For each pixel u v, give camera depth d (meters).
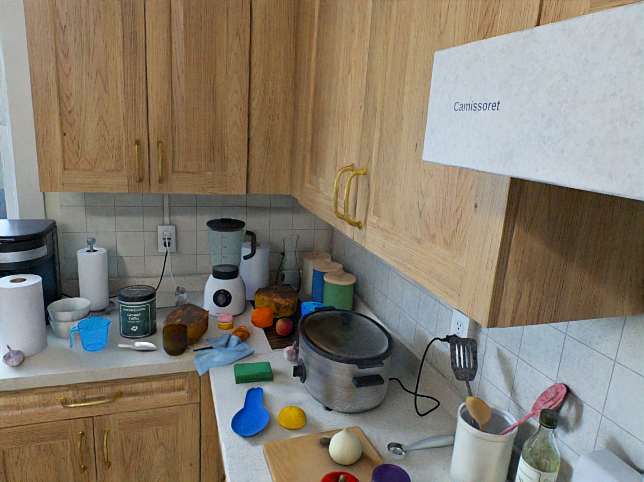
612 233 0.677
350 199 1.123
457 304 0.712
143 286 1.621
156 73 1.498
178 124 1.563
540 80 0.367
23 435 1.384
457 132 0.473
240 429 1.130
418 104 0.814
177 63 1.515
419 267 0.819
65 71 1.422
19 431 1.377
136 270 1.945
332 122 1.239
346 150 1.156
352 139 1.104
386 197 0.940
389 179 0.926
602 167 0.316
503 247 0.621
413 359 1.441
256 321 1.671
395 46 0.892
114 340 1.544
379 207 0.979
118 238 1.890
